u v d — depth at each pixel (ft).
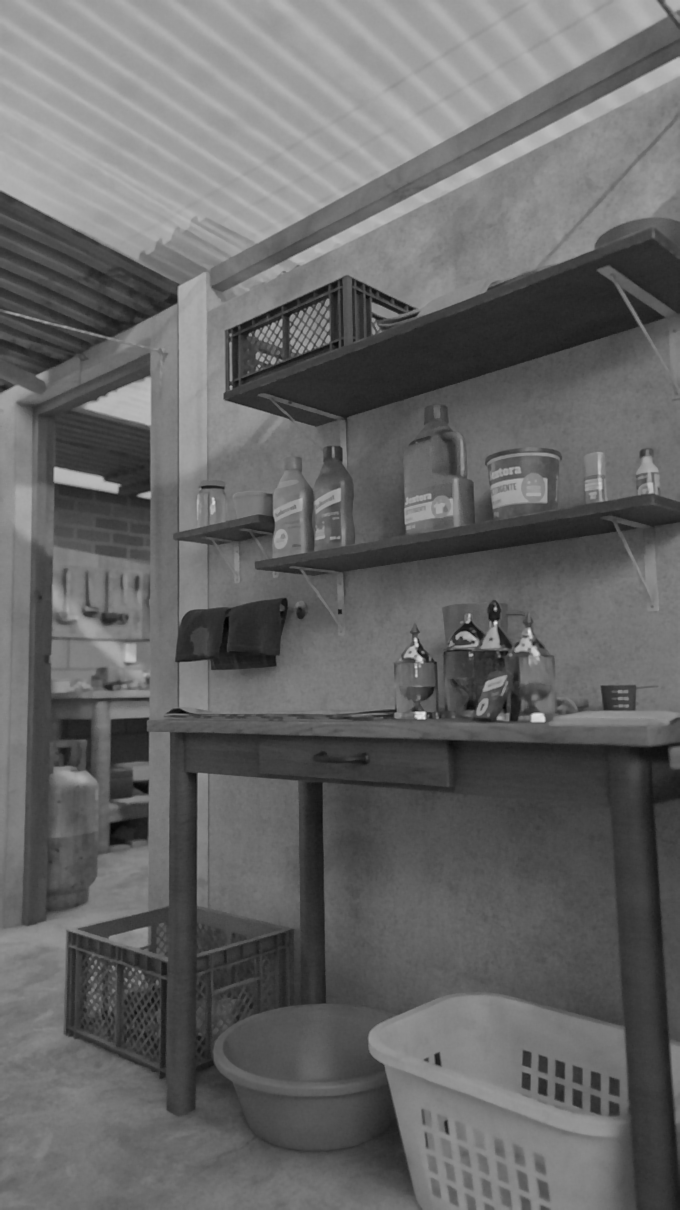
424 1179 4.745
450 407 6.638
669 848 5.305
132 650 18.344
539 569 6.026
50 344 10.621
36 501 11.404
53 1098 6.222
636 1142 3.813
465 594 6.431
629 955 3.878
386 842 6.786
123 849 15.876
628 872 3.903
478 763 4.493
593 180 5.950
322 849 7.047
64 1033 7.354
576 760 4.125
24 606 11.301
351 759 4.861
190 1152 5.448
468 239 6.629
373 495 7.112
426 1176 4.731
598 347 5.837
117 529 18.540
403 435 6.937
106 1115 5.949
